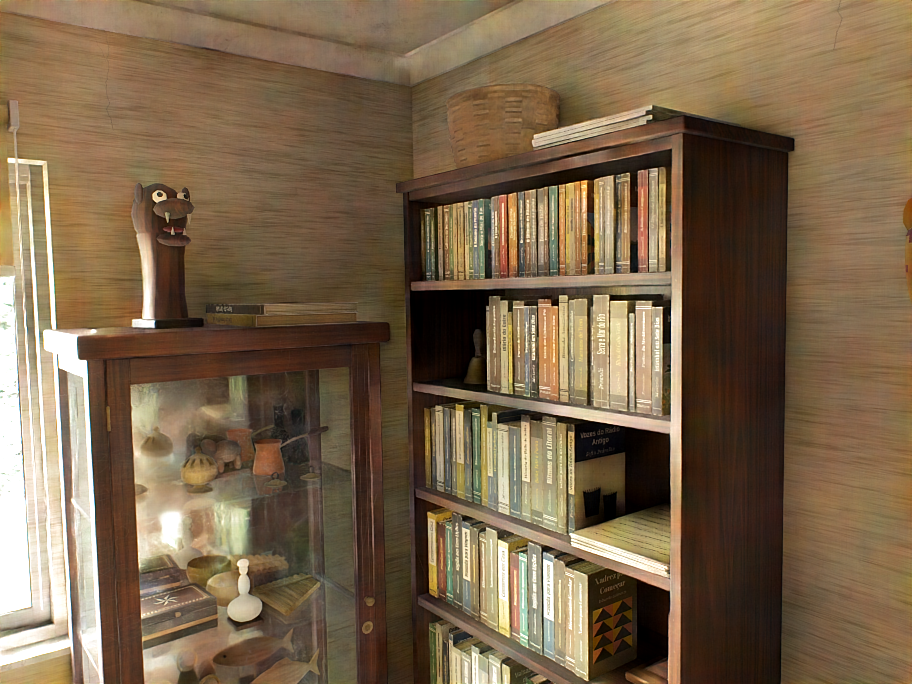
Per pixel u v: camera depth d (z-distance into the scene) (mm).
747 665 1370
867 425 1305
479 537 1725
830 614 1377
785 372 1421
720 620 1310
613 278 1318
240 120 2040
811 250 1368
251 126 2059
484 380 1797
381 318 2341
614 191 1346
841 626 1362
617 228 1349
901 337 1253
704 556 1272
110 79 1839
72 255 1806
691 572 1251
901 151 1237
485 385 1760
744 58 1452
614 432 1538
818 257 1358
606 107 1736
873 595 1313
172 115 1931
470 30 2028
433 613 1927
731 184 1269
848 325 1322
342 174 2235
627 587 1525
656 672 1452
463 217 1707
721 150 1247
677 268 1205
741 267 1299
